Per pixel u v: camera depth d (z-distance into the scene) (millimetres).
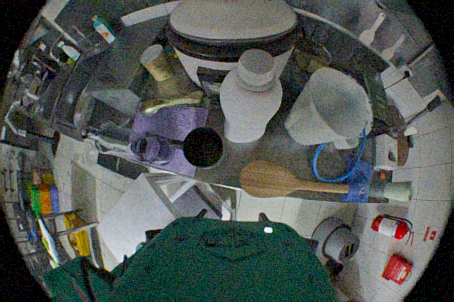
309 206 1143
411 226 252
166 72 420
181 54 270
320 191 368
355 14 219
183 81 441
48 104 618
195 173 397
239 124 242
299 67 410
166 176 585
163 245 61
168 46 441
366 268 538
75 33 360
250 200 1189
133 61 399
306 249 60
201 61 260
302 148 389
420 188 299
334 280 847
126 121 1148
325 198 363
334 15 289
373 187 348
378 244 565
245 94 150
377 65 374
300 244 66
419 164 356
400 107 501
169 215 395
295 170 382
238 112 189
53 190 1200
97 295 89
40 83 542
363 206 981
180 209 966
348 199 347
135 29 440
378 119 381
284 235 80
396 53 217
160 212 397
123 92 416
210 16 195
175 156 403
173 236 73
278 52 232
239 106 170
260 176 377
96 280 121
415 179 380
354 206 1093
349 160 368
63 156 1409
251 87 141
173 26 221
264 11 190
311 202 1147
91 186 1294
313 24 381
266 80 132
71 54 485
